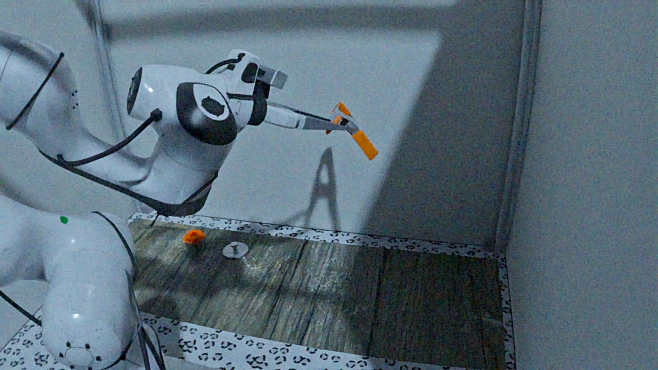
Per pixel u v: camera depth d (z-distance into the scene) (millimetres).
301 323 924
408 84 973
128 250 548
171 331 907
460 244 1137
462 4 856
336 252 1135
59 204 1022
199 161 545
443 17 880
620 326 362
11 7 782
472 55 904
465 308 934
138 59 1104
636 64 364
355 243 1165
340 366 820
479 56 901
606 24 441
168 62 1088
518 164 967
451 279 1020
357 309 954
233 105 634
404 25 910
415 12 890
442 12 876
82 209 1110
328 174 1138
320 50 983
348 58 977
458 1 856
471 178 1046
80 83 1051
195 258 1132
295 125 711
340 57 980
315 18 948
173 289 1027
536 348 663
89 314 420
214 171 577
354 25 936
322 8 933
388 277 1041
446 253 1108
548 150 732
